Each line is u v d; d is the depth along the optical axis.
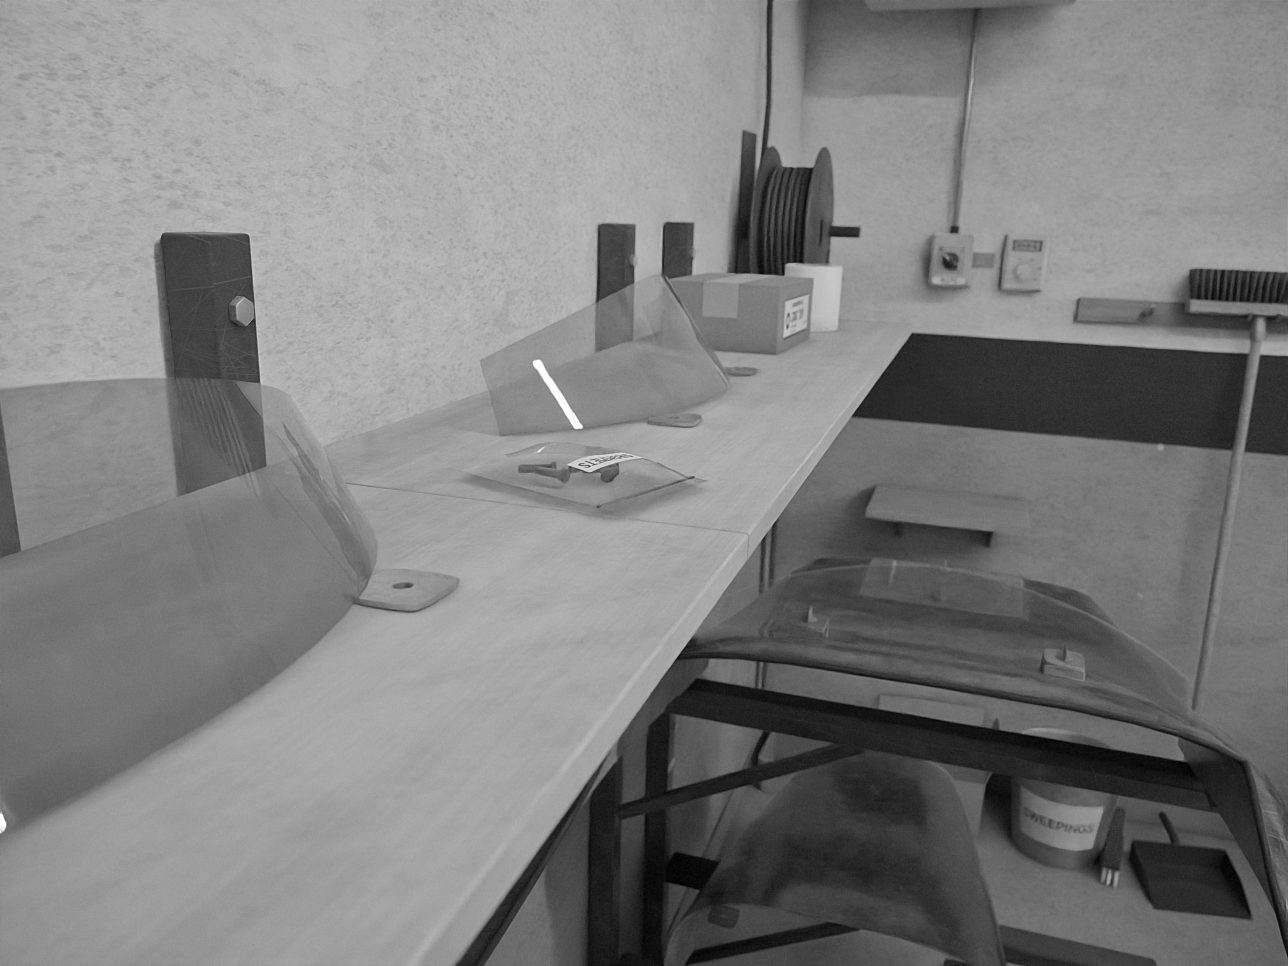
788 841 1.721
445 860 0.297
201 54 0.686
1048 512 2.759
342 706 0.386
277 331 0.791
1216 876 2.656
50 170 0.587
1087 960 1.751
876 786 1.957
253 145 0.743
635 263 1.411
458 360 1.070
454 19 0.988
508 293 1.164
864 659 1.177
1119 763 1.353
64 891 0.280
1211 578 2.670
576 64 1.275
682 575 0.532
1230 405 2.557
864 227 2.728
